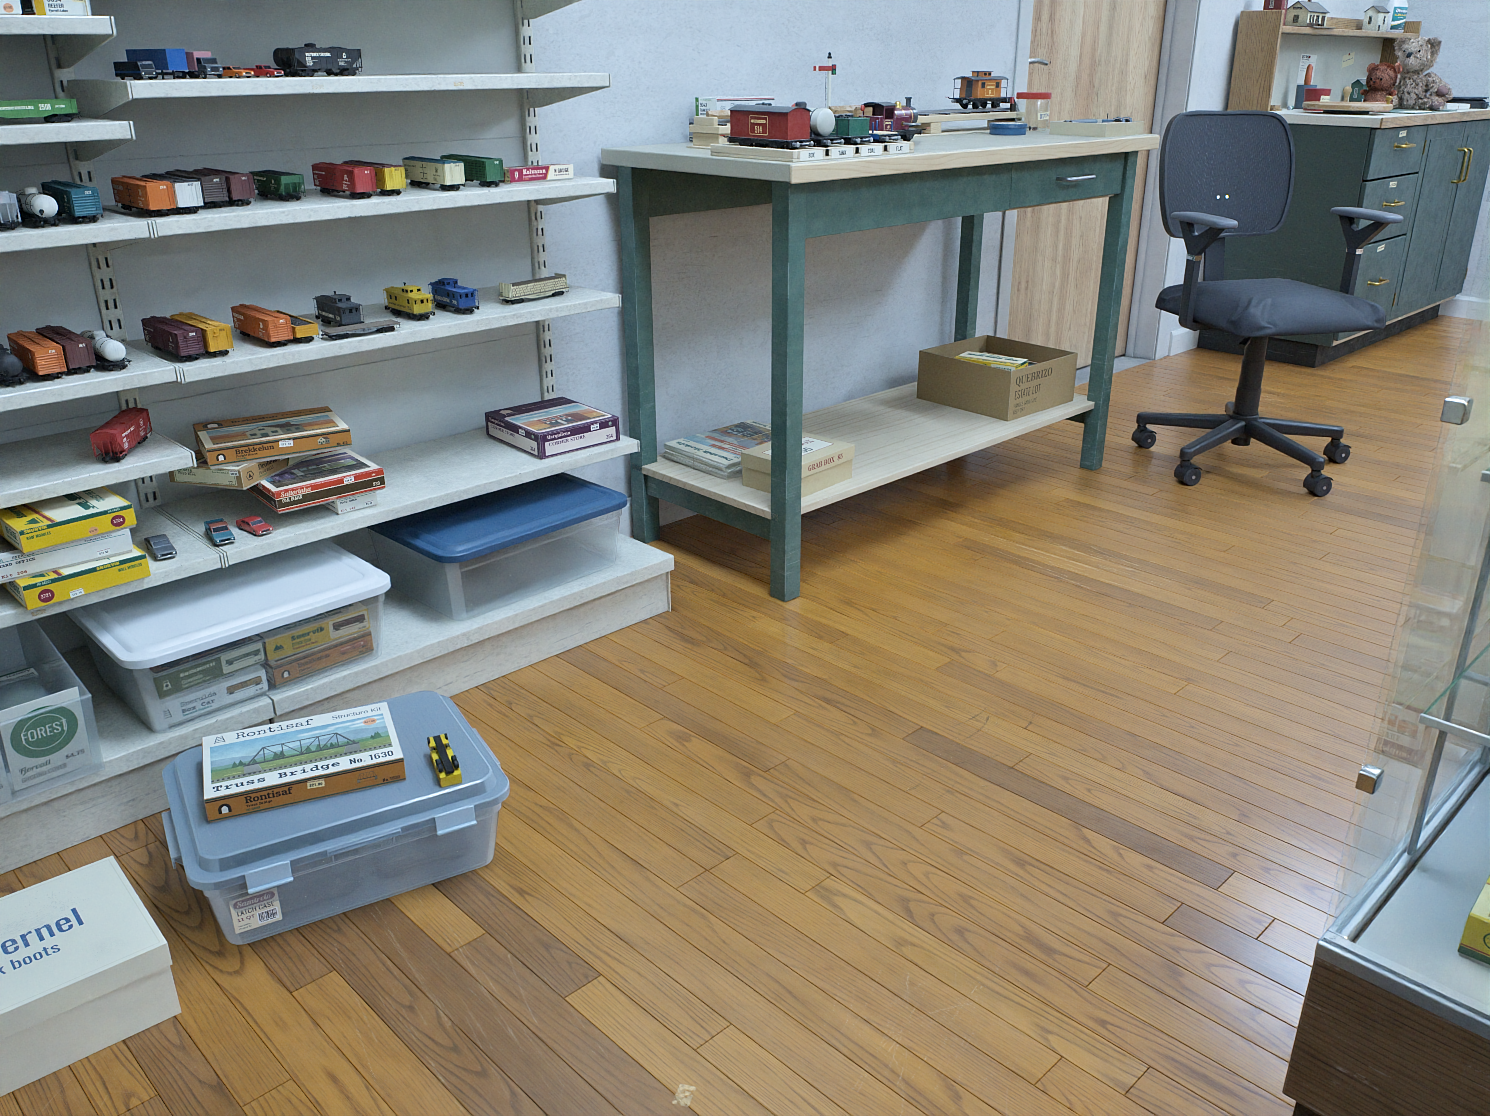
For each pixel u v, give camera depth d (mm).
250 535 1864
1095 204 4022
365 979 1444
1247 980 1445
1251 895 1592
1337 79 4804
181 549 1810
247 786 1504
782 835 1715
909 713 2034
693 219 2660
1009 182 2602
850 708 2049
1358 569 2608
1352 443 3460
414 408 2298
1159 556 2673
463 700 2071
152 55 1654
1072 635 2308
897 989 1432
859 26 2856
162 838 1701
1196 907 1570
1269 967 1466
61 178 1769
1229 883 1616
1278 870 1641
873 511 2931
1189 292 3001
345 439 1940
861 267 3105
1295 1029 1371
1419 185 4354
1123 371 4238
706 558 2658
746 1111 1265
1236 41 4180
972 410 3060
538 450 2207
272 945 1498
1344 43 4757
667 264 2644
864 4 2847
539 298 2207
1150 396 3928
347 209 1825
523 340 2431
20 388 1595
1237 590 2504
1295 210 4172
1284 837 1711
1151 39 3985
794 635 2306
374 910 1561
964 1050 1344
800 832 1722
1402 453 3375
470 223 2272
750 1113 1263
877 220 2330
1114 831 1725
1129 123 2854
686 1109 1267
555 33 2287
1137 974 1455
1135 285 4349
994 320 3601
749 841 1702
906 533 2798
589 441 2270
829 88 2735
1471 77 4896
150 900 1577
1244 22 4112
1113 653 2239
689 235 2665
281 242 2028
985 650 2250
